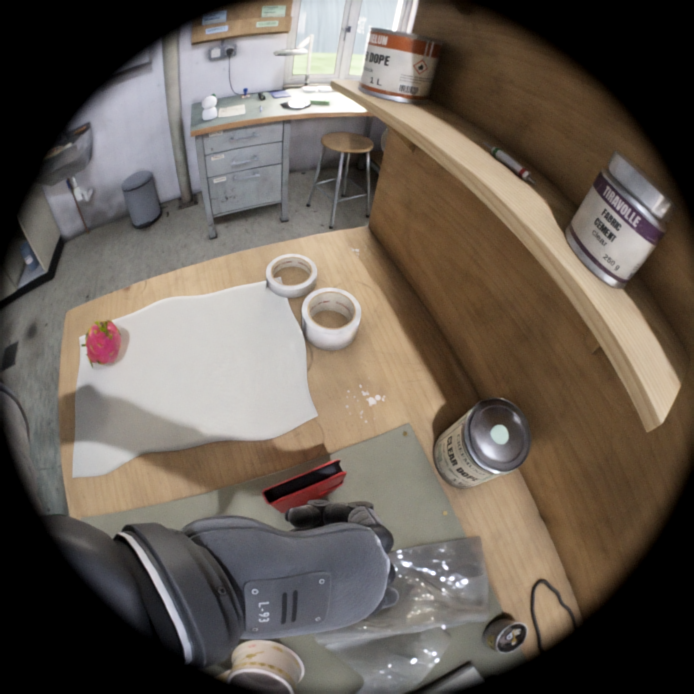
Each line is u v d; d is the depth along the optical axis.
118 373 0.474
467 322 0.532
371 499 0.435
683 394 0.191
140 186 1.616
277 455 0.456
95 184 1.572
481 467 0.372
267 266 0.649
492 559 0.396
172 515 0.371
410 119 0.315
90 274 1.606
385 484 0.450
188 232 1.887
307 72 1.610
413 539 0.407
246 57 1.388
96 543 0.058
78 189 1.394
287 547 0.113
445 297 0.570
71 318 0.512
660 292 0.205
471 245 0.466
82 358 0.472
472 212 0.438
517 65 0.242
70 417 0.408
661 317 0.199
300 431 0.481
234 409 0.482
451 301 0.557
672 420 0.206
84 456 0.381
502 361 0.475
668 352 0.175
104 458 0.390
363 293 0.642
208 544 0.096
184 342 0.529
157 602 0.059
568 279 0.198
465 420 0.401
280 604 0.097
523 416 0.412
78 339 0.491
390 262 0.702
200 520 0.107
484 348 0.508
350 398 0.521
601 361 0.301
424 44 0.278
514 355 0.446
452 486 0.461
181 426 0.451
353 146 1.646
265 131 1.426
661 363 0.166
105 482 0.371
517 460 0.373
